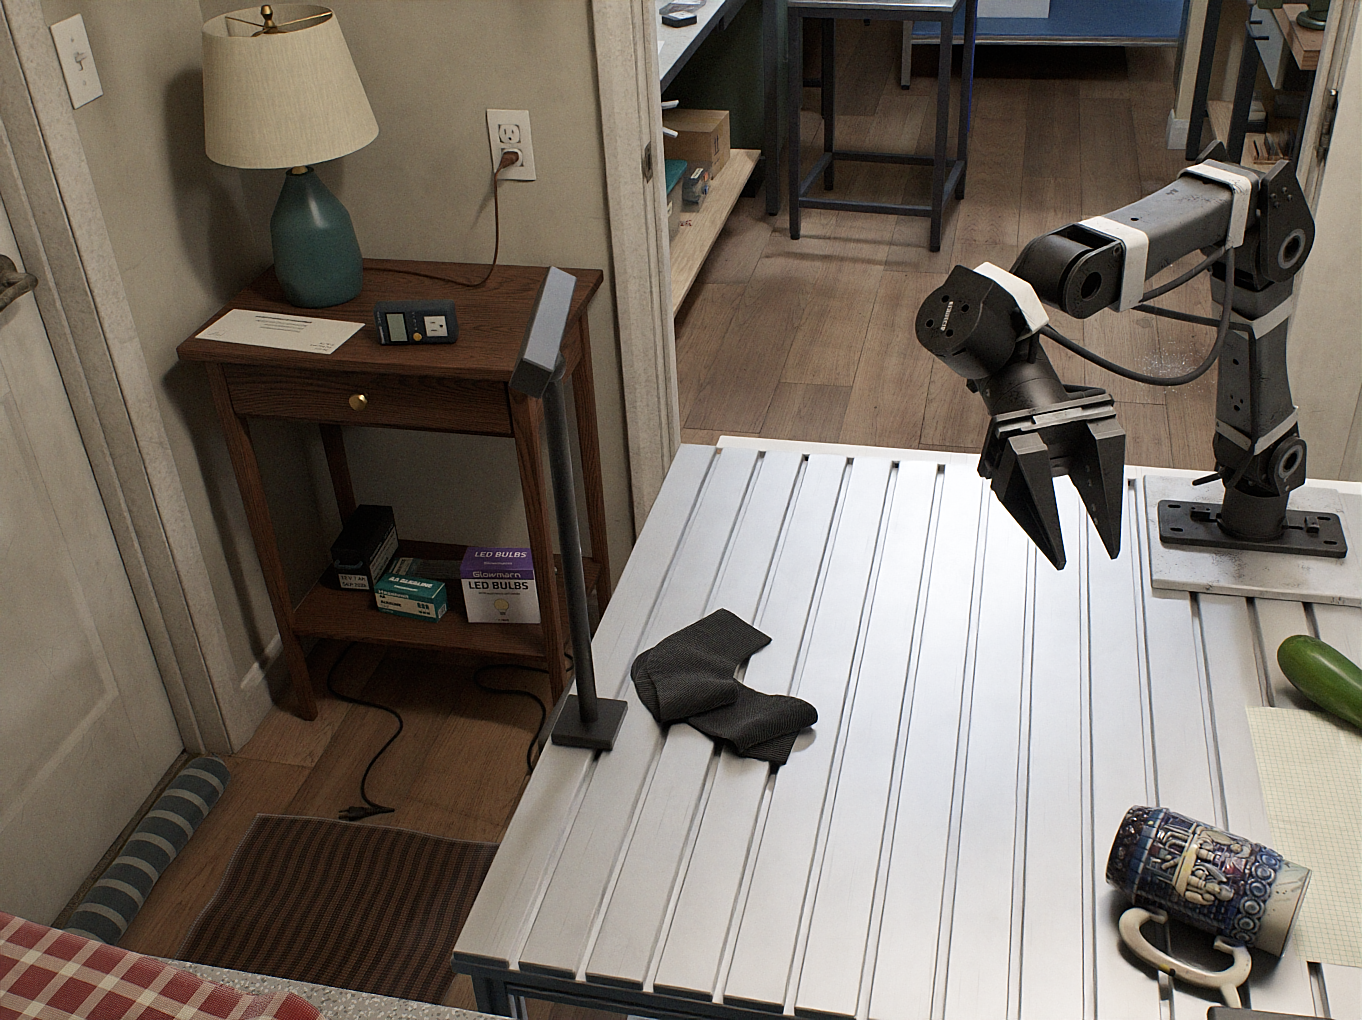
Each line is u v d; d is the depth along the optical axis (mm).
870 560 1537
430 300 2069
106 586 2240
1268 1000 1041
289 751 2499
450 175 2277
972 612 1469
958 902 1133
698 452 1749
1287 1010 1033
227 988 954
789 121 4143
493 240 2325
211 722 2463
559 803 1249
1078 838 1184
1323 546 1477
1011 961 1096
